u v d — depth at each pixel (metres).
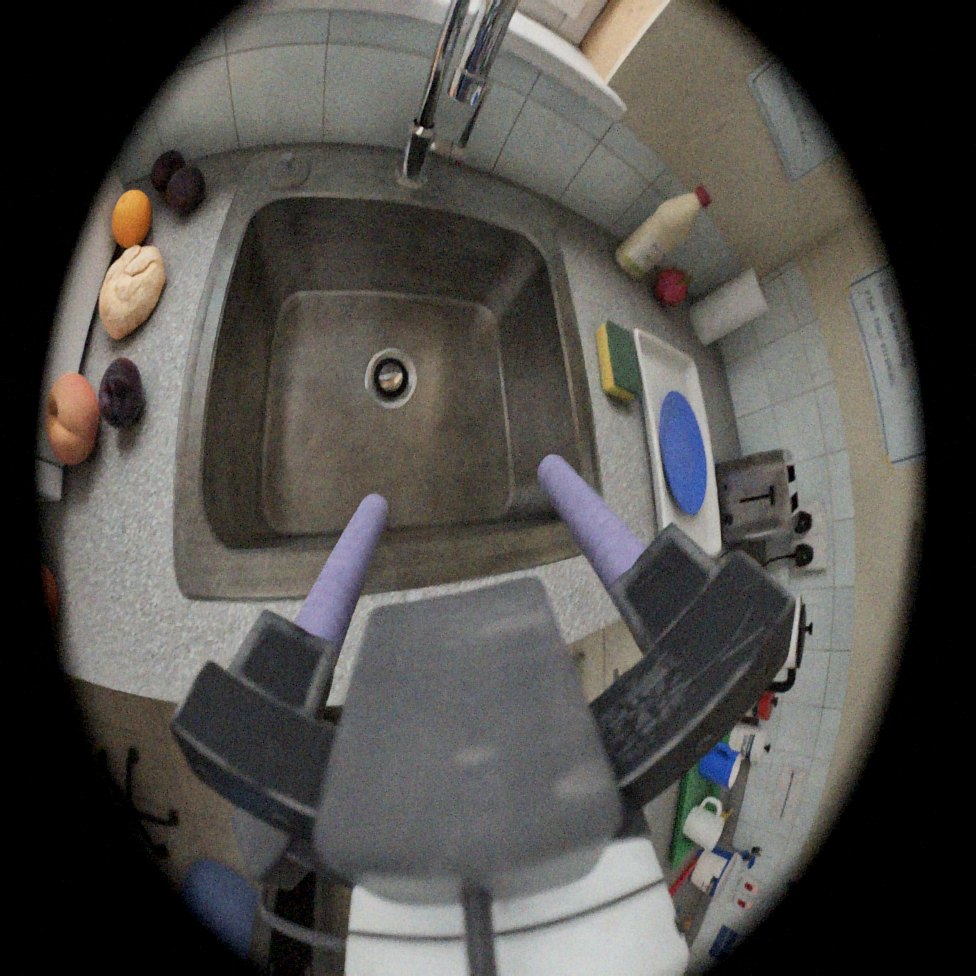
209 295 0.215
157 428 0.183
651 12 0.134
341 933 0.343
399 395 0.473
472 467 0.509
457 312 0.537
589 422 0.399
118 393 0.132
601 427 0.413
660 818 0.394
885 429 0.241
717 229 0.451
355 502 0.425
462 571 0.300
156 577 0.169
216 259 0.219
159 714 0.581
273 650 0.058
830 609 0.388
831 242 0.296
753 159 0.263
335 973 0.208
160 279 0.174
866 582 0.289
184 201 0.176
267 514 0.366
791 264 0.439
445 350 0.517
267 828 0.050
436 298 0.521
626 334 0.427
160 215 0.177
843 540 0.370
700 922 0.422
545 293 0.431
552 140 0.349
